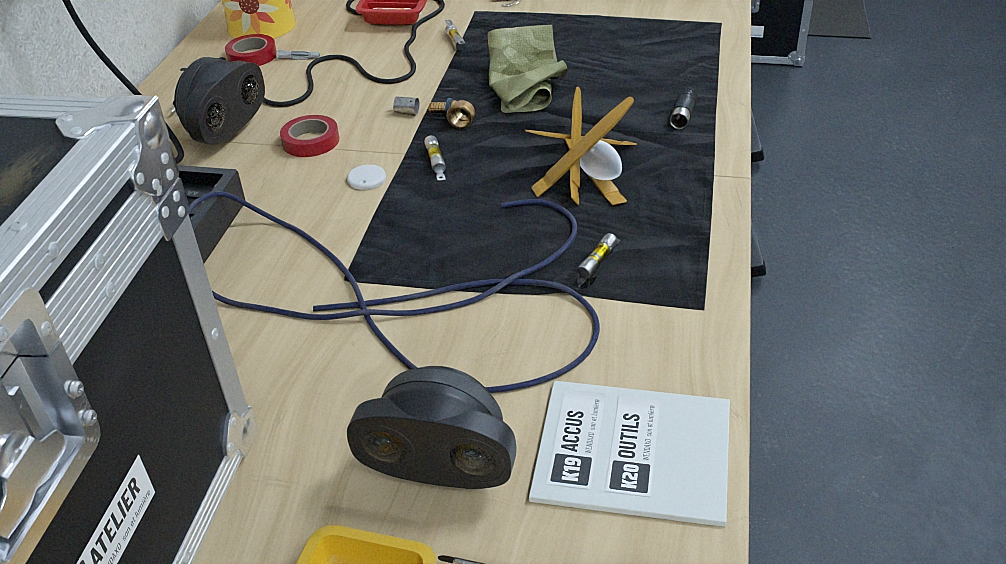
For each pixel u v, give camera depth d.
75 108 0.533
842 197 2.262
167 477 0.586
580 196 0.926
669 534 0.634
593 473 0.667
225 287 0.848
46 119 0.528
